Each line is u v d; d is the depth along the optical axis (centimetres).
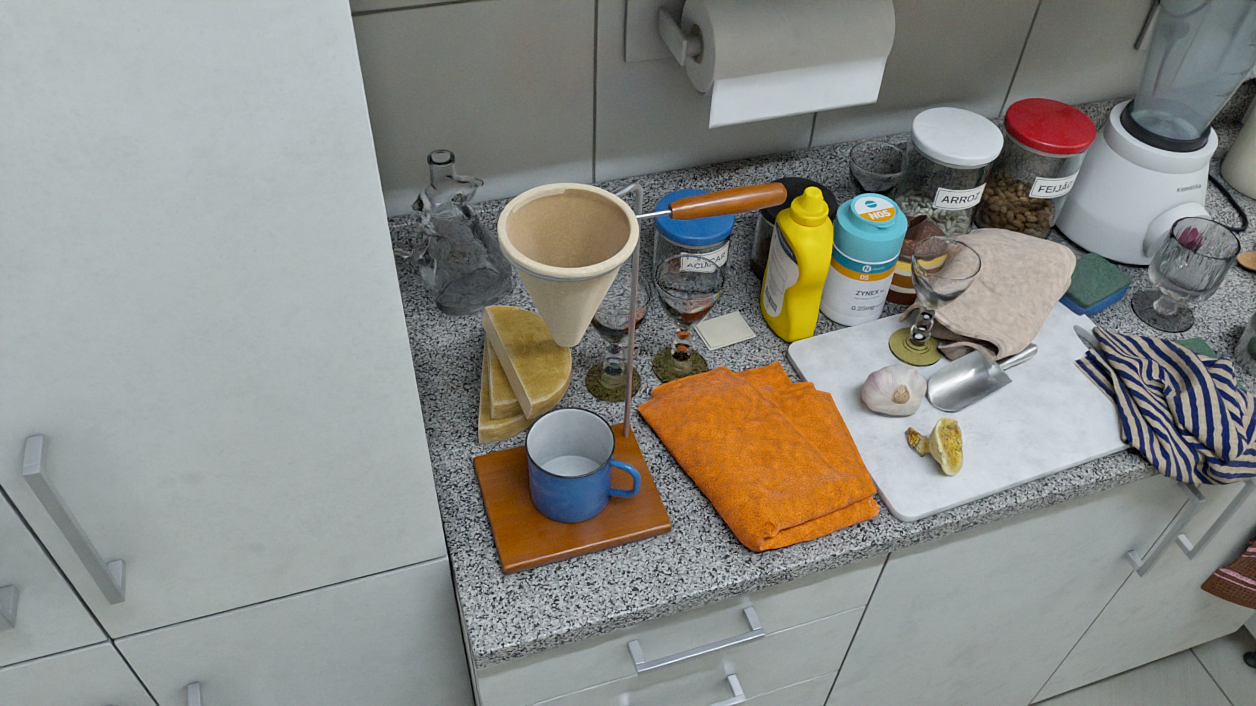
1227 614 166.4
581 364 112.0
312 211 61.0
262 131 56.1
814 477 98.1
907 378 104.5
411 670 105.6
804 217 105.1
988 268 114.2
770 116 110.9
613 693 107.2
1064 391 110.8
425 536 89.1
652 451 103.8
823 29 105.2
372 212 62.5
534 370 100.5
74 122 52.2
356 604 93.3
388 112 108.3
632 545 95.7
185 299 62.6
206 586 84.0
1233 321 121.9
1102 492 111.5
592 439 97.9
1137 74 142.6
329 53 54.1
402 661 103.7
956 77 131.7
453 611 99.8
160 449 71.0
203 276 61.8
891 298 121.0
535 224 77.8
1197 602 155.3
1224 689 181.7
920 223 116.3
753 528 93.7
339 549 86.4
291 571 86.4
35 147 52.5
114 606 82.0
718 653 108.6
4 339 60.3
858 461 101.8
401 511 85.4
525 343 102.5
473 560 93.8
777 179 120.1
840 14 105.5
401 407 76.1
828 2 105.3
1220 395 106.9
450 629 102.2
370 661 101.6
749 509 94.5
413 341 113.4
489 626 89.1
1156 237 122.2
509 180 120.1
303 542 84.0
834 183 135.3
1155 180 120.5
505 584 92.1
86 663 86.3
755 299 120.8
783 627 109.3
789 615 107.5
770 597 102.7
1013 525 109.9
